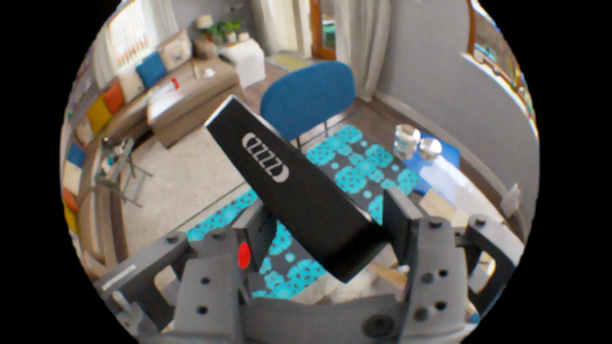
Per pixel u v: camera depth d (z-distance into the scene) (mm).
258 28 2762
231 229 68
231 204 522
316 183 87
